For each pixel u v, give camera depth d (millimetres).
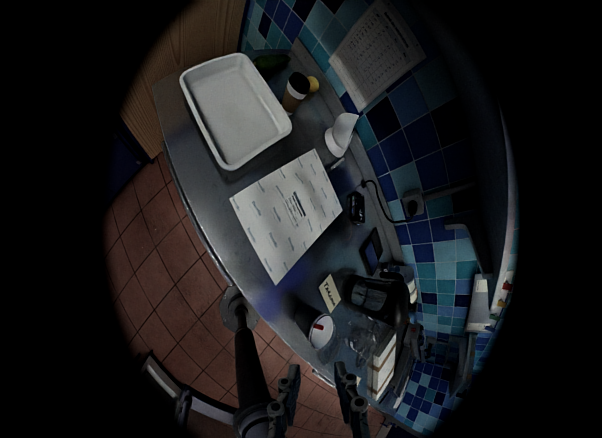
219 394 672
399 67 261
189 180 218
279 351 1063
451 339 483
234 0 294
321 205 399
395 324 260
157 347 477
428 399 543
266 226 284
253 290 269
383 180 510
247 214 277
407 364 609
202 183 234
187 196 214
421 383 707
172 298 656
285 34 410
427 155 336
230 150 273
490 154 107
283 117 328
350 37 293
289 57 383
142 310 469
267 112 337
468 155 225
